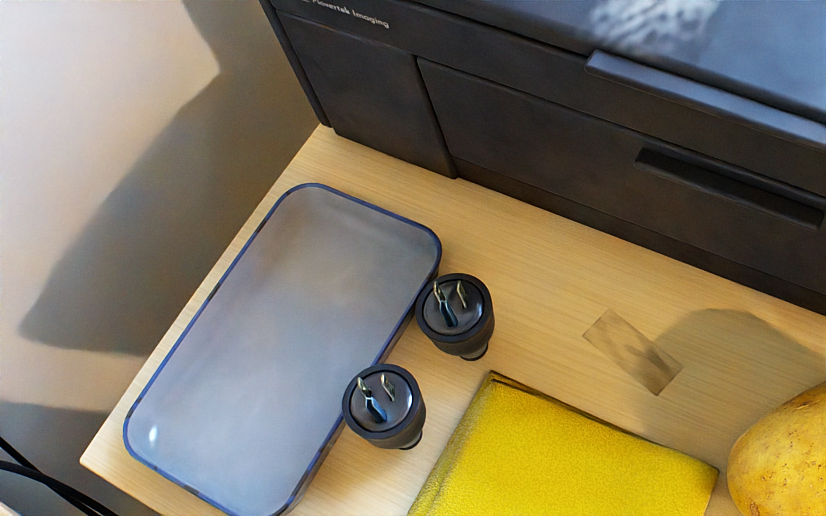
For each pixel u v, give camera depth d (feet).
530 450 1.770
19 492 2.632
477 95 1.756
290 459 1.784
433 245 1.969
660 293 1.959
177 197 2.923
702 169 1.636
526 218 2.057
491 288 1.973
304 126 3.423
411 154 2.070
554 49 1.551
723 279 1.972
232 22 2.889
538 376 1.872
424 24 1.639
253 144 3.190
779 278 1.860
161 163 2.807
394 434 1.639
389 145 2.081
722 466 1.773
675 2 1.516
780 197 1.604
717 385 1.856
